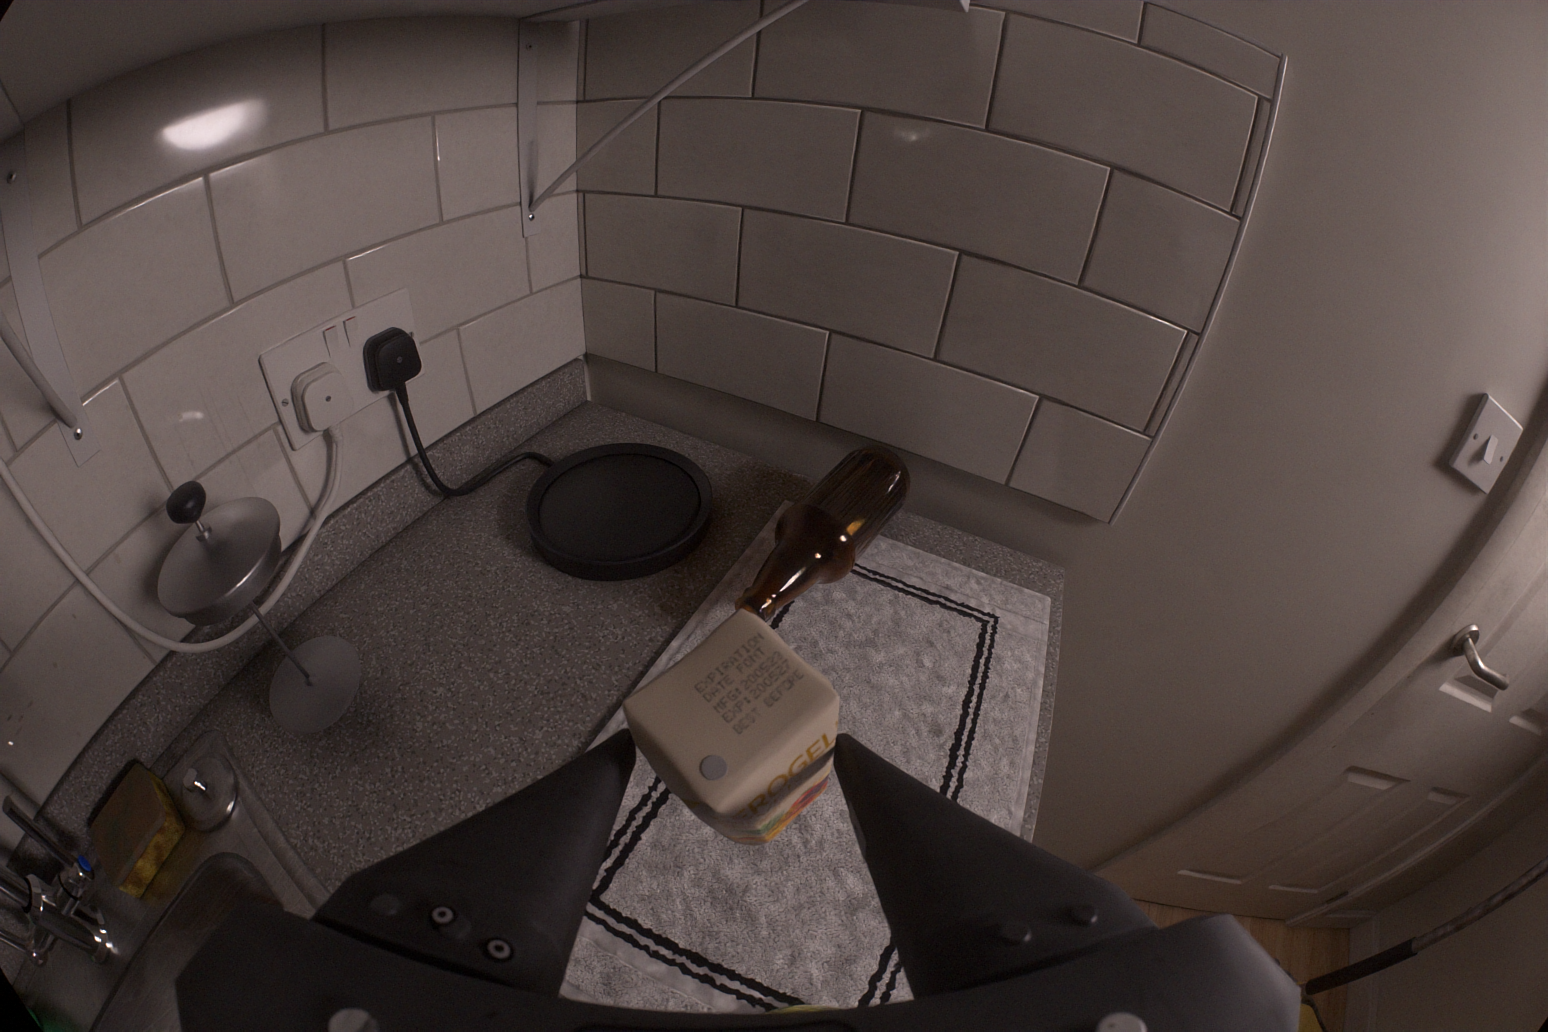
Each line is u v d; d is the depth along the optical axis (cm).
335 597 37.2
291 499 32.5
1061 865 7.0
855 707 36.7
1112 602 52.6
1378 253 22.9
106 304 13.0
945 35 30.3
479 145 37.4
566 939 5.9
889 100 35.1
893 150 37.5
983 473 50.5
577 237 54.4
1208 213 29.2
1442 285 19.9
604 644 38.9
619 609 41.8
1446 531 27.8
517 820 7.8
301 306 28.5
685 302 53.8
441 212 37.3
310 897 18.4
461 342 45.5
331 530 36.6
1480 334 18.7
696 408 62.5
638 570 43.8
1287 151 23.6
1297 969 60.9
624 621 40.9
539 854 7.0
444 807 26.6
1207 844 68.6
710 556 47.6
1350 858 54.4
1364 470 31.7
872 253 43.3
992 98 32.1
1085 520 49.1
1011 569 50.0
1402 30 10.6
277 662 30.7
